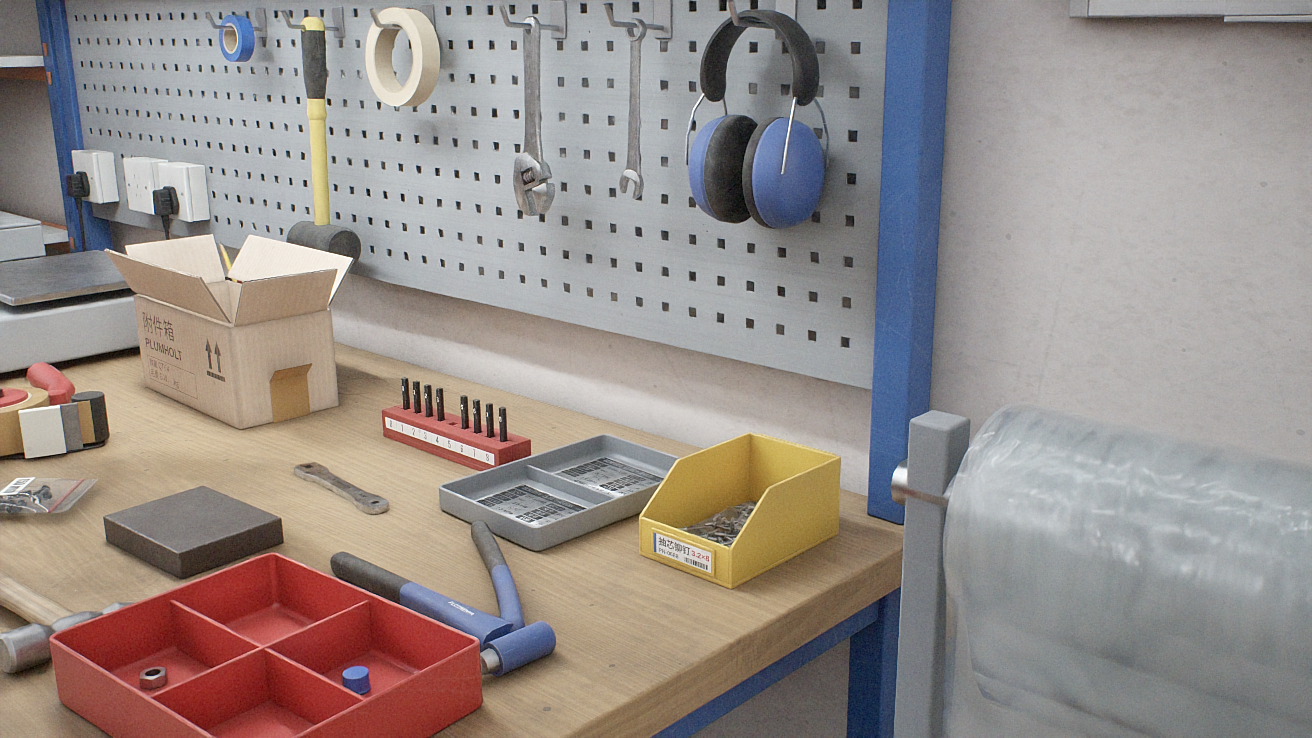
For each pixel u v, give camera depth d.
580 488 1.192
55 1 2.124
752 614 0.967
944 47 1.040
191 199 1.902
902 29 1.030
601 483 1.229
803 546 1.078
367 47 1.470
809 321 1.173
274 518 1.097
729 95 1.182
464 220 1.499
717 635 0.934
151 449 1.355
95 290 1.680
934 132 1.053
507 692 0.856
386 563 1.063
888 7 1.035
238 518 1.098
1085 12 0.958
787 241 1.171
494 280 1.483
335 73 1.620
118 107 2.068
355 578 1.013
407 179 1.560
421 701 0.788
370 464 1.304
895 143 1.057
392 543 1.104
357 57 1.579
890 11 1.034
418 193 1.550
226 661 0.866
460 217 1.503
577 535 1.111
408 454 1.334
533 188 1.323
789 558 1.065
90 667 0.798
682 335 1.290
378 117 1.575
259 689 0.833
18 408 1.323
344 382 1.606
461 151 1.475
